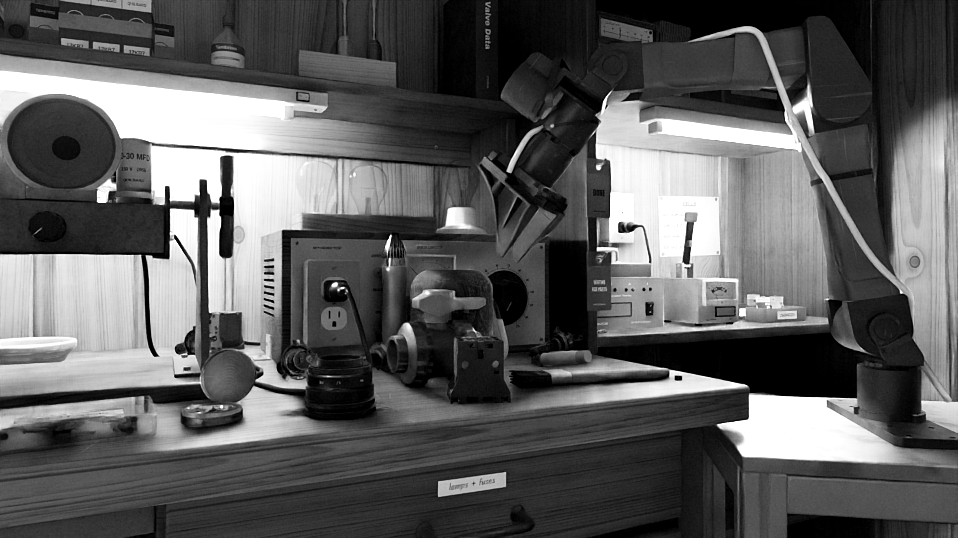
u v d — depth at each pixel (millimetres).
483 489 598
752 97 1306
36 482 425
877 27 1406
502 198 803
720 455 725
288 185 1183
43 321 1019
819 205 749
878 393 715
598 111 781
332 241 871
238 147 1128
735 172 1683
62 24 897
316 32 1209
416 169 1293
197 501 492
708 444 795
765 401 866
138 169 688
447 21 1275
